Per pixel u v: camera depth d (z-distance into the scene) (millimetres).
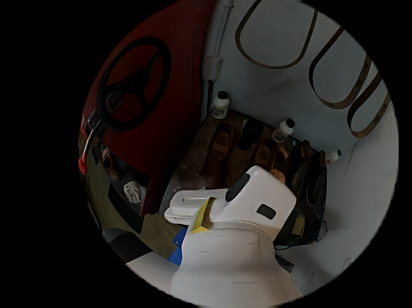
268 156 417
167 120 314
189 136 572
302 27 107
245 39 227
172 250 650
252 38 218
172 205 135
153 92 188
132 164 193
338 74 189
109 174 173
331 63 172
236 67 344
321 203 413
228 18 146
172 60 178
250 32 196
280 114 481
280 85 358
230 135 398
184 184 334
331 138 455
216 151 317
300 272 223
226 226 68
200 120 640
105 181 597
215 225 69
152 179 317
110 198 546
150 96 185
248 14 96
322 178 397
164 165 395
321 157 474
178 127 413
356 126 298
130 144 172
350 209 254
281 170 443
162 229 753
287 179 411
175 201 148
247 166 395
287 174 429
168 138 365
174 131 393
